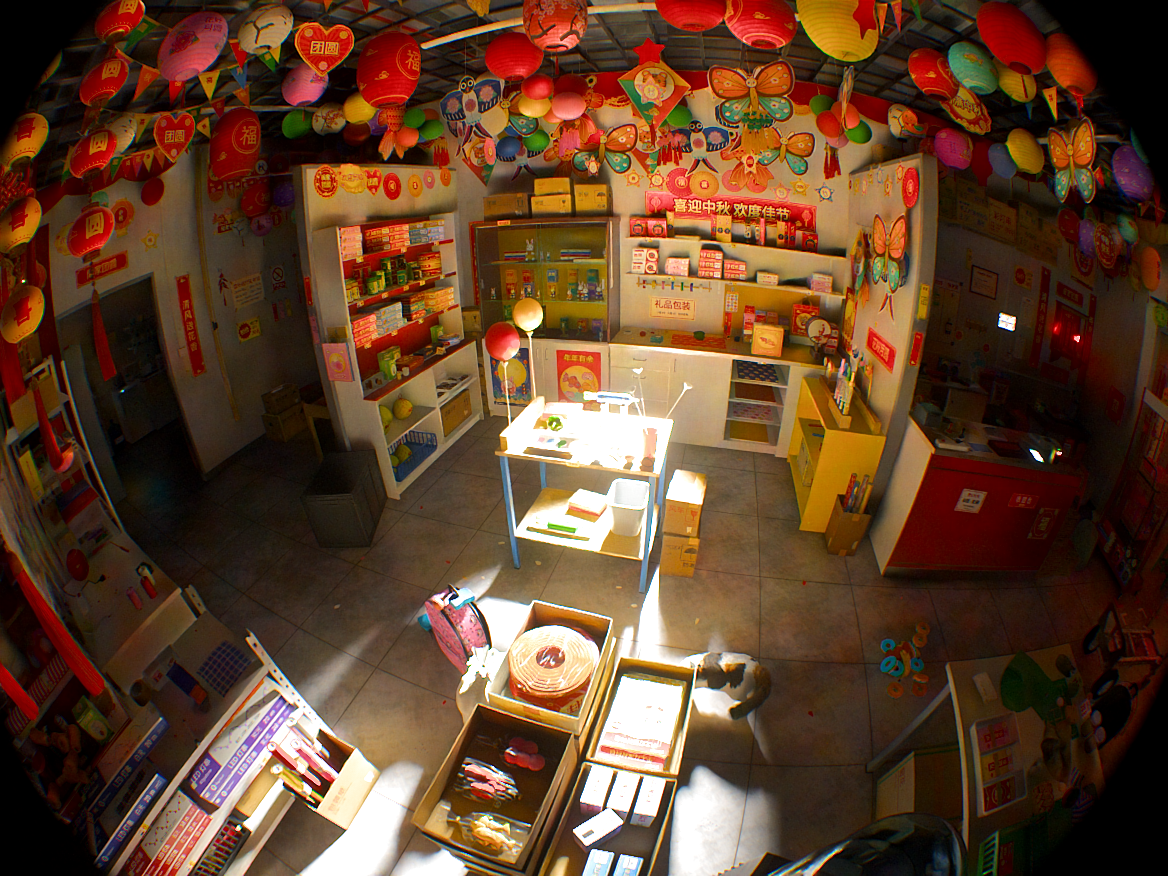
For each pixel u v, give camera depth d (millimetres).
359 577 2490
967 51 613
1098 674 819
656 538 2802
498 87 2272
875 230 2232
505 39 1576
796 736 1491
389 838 1122
